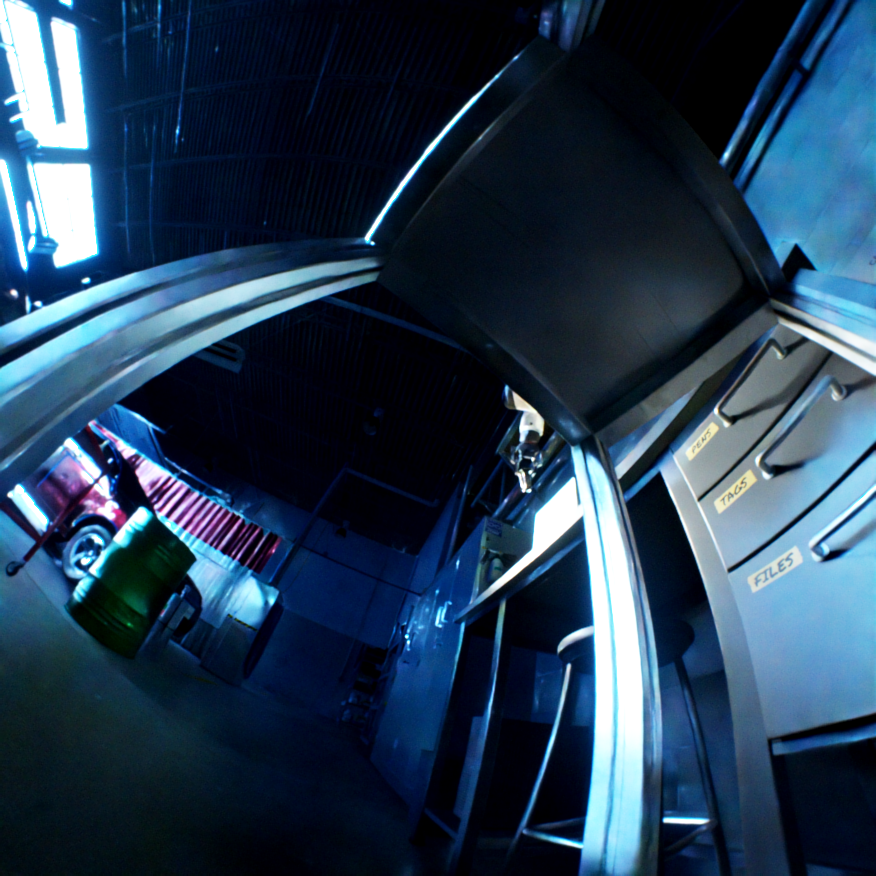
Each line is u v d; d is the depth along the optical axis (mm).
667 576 715
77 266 3439
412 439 7188
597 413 409
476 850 357
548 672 1303
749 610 205
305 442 8056
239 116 2576
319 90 2397
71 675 388
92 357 62
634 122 150
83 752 193
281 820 412
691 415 421
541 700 1225
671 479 433
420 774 837
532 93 153
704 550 317
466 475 7438
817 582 140
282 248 167
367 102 2611
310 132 2986
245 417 7950
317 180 3649
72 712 263
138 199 3539
